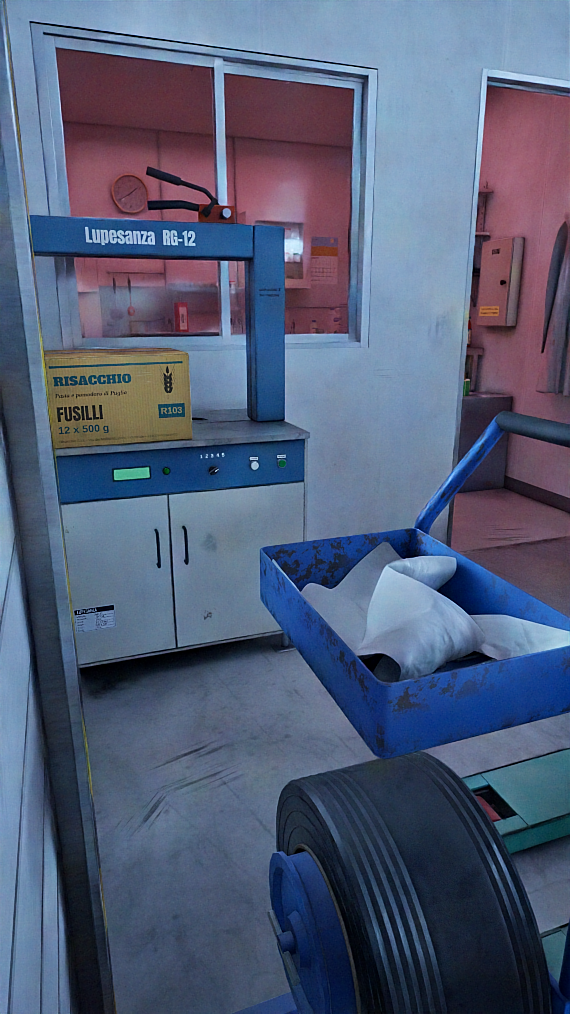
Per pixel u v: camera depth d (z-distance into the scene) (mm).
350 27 2252
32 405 552
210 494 1925
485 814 723
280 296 2047
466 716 517
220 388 2447
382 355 2640
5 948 321
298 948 722
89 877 702
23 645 574
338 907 695
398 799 737
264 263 2001
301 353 2519
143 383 1758
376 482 2796
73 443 1735
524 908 664
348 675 537
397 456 2797
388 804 730
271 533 2031
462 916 646
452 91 2438
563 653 535
